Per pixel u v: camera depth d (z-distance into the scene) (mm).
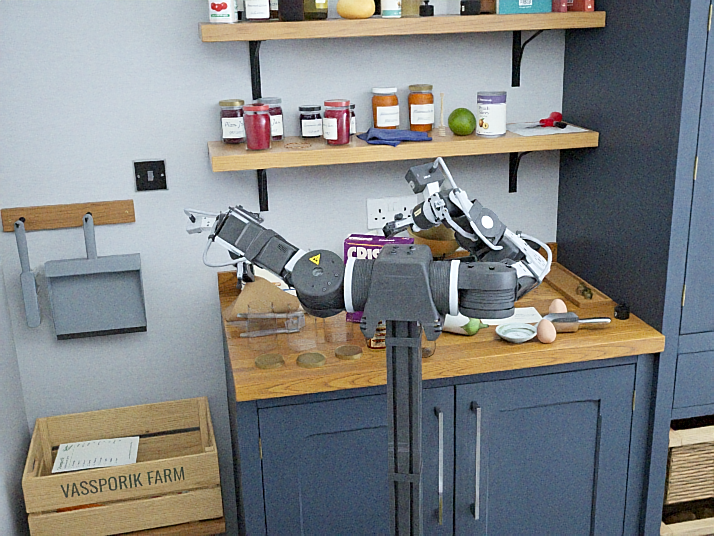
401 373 1611
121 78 2168
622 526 2192
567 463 2109
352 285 1555
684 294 1995
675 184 1910
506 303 1526
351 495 2007
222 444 2528
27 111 2144
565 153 2440
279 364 1891
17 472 2201
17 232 2149
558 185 2505
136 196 2262
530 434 2061
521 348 1954
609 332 2030
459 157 2418
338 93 2294
